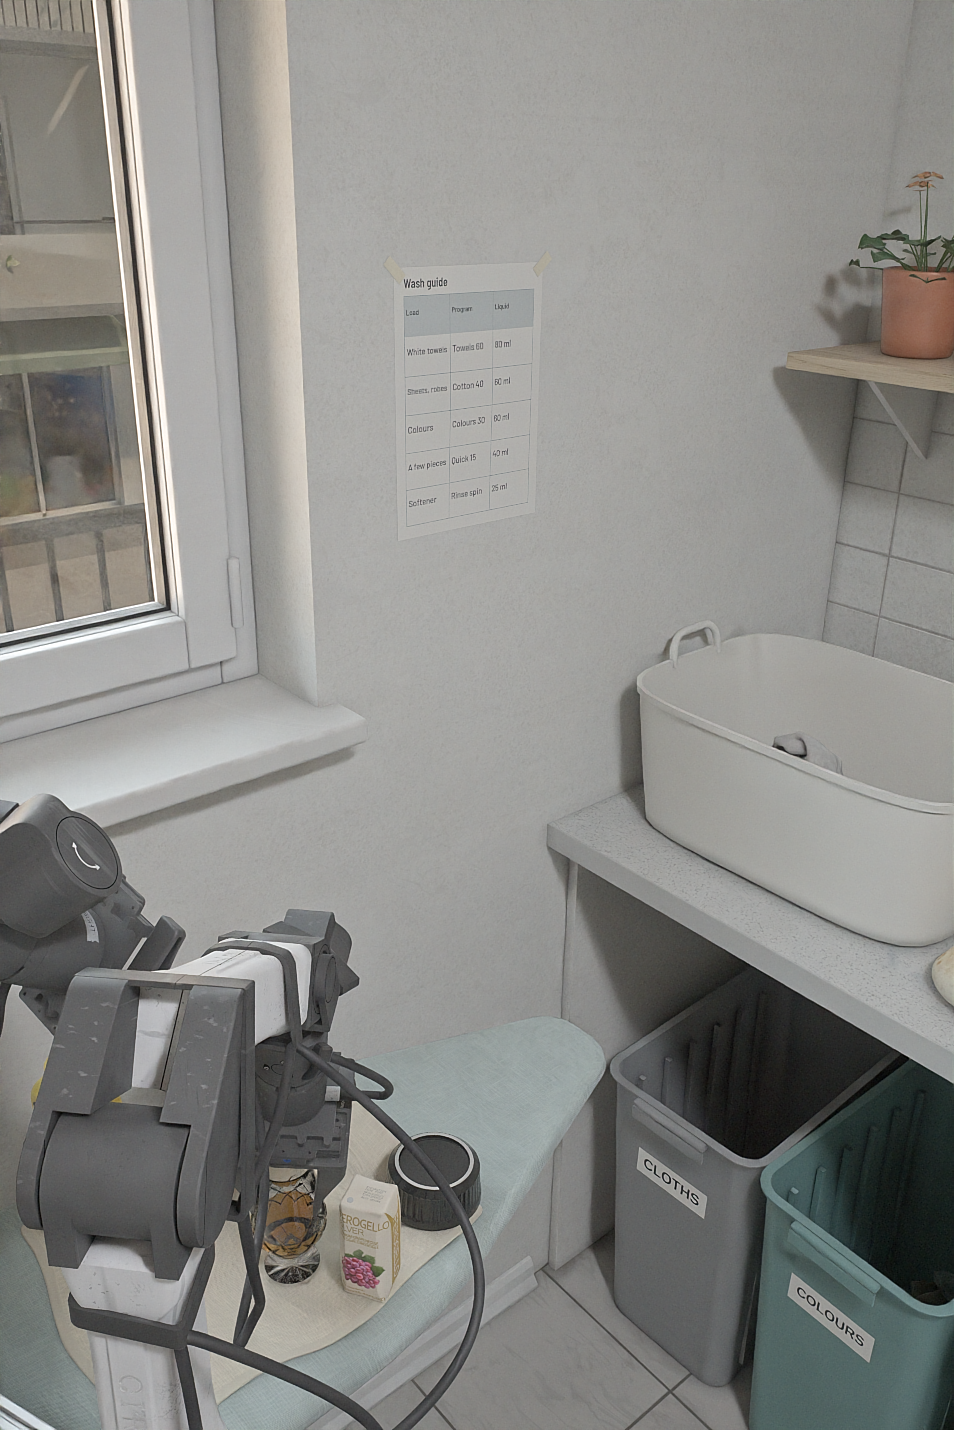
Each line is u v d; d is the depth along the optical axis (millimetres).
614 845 1633
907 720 1690
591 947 1824
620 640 1663
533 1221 2013
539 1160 1147
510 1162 1139
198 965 690
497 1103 1211
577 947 1800
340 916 1483
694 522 1685
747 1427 1818
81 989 609
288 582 1331
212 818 1307
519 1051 1283
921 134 1665
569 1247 2078
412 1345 1883
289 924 914
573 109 1313
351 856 1462
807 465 1817
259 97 1135
